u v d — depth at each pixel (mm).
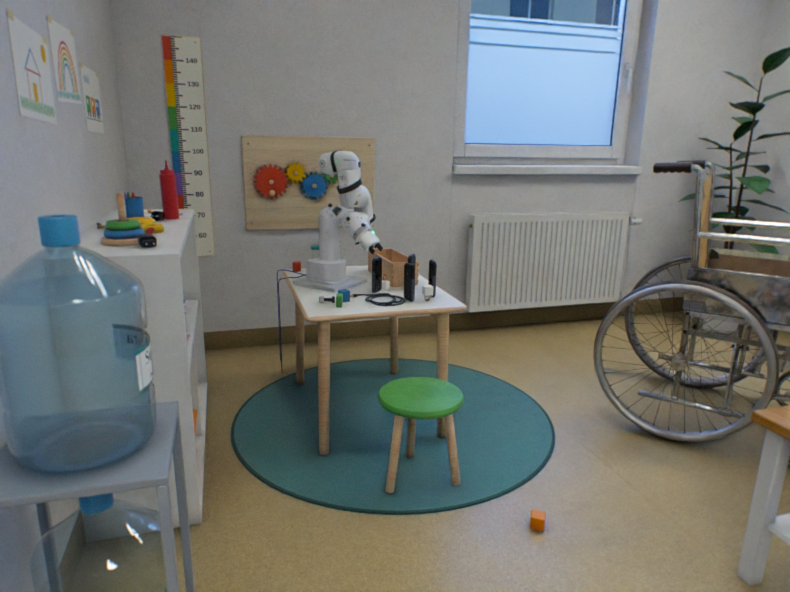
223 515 1666
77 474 916
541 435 2142
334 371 2707
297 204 2894
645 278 2601
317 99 2811
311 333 3104
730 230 3442
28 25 1345
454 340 3176
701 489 1830
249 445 2039
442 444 2067
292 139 2808
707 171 3593
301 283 2189
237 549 1529
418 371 2723
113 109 2396
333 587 1404
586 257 3379
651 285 2058
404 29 2847
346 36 2777
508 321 3445
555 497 1776
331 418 2247
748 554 1427
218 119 2706
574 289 3411
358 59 2820
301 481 1829
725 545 1574
